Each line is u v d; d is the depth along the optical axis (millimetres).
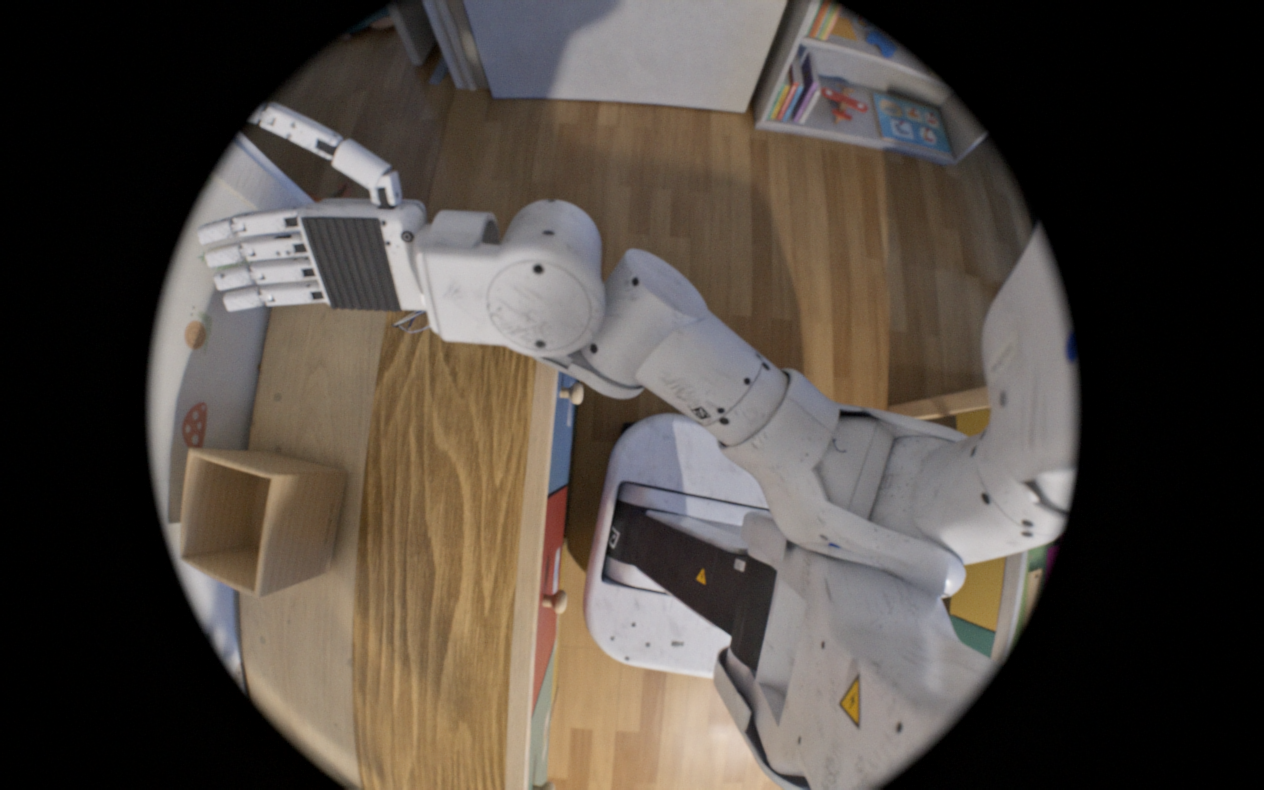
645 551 712
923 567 259
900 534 271
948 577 254
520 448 518
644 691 1092
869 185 1296
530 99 1326
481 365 532
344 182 1262
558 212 274
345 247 259
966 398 884
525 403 526
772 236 1265
